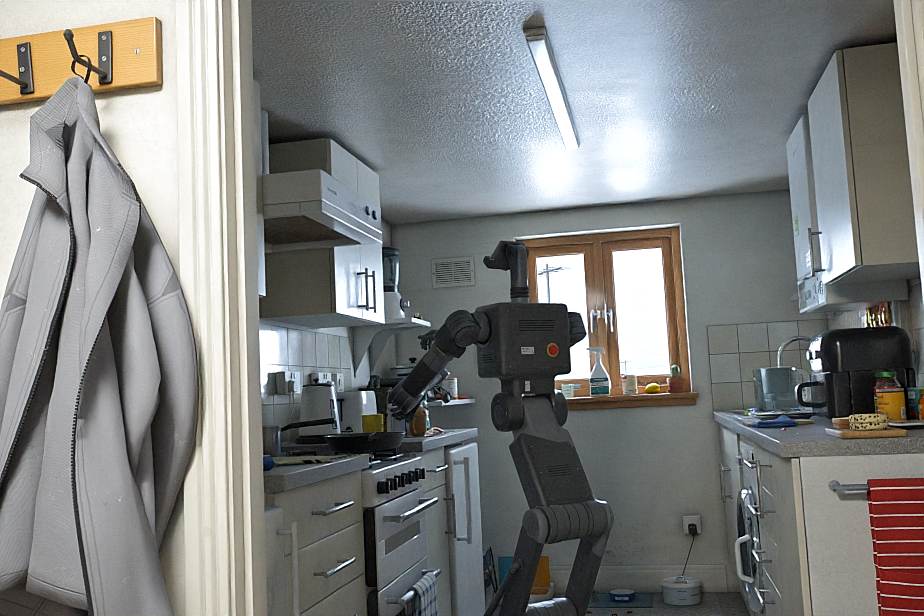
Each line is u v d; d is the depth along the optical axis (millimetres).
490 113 3159
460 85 2859
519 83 2867
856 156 2611
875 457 2162
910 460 2145
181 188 1259
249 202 1307
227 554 1208
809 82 2993
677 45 2610
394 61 2628
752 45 2638
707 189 4568
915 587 2043
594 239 4952
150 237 1234
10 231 1330
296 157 3307
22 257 1182
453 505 3454
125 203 1200
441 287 5009
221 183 1263
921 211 1096
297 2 2210
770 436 2447
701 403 4662
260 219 2635
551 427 2948
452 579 3493
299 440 3291
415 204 4590
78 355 1133
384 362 4796
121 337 1174
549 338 3002
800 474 2206
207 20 1280
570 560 4734
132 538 1108
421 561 2976
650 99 3090
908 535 2069
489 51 2587
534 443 2887
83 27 1313
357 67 2661
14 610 1152
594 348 4795
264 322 3332
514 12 2329
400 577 2728
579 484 2864
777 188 4625
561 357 3018
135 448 1155
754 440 2770
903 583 2051
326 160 3287
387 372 4838
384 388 3923
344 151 3434
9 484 1116
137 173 1294
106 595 1075
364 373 4450
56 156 1199
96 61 1303
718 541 4587
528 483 2831
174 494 1216
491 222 4980
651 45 2600
